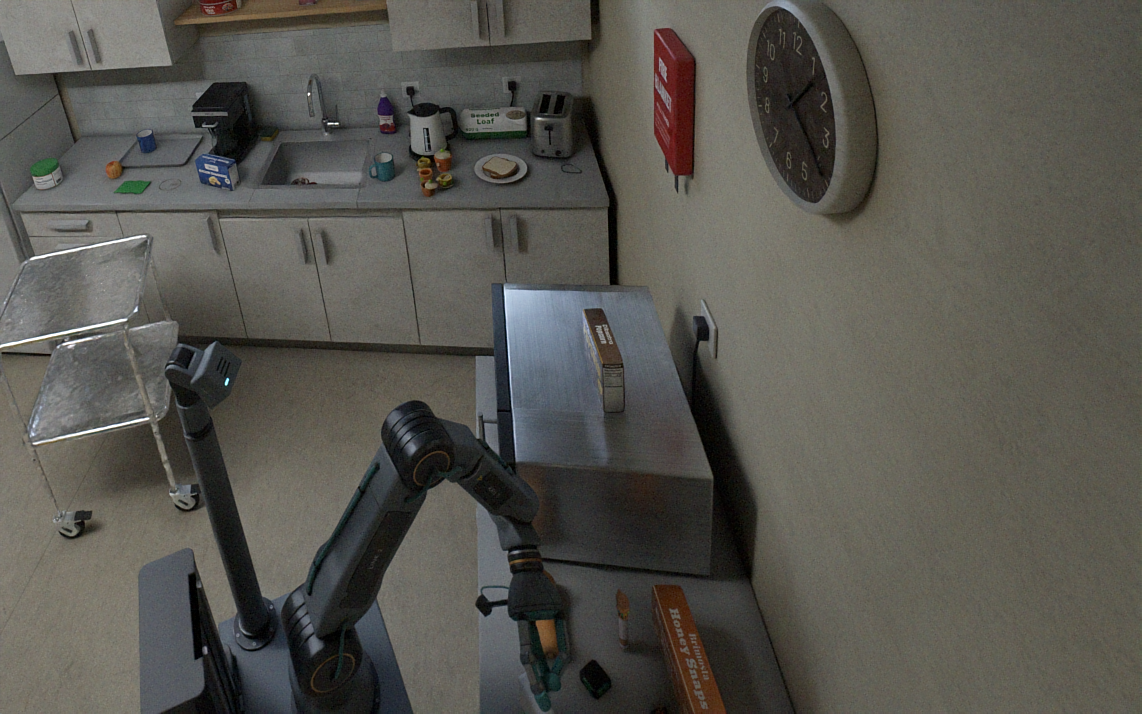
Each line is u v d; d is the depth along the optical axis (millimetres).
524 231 2609
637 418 1357
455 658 1968
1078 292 495
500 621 1308
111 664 2081
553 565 1384
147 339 2739
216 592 2226
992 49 560
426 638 2024
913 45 664
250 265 2936
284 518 2420
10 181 3104
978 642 642
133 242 2645
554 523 1347
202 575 2282
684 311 1649
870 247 775
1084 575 511
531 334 1591
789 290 1012
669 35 1501
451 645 1999
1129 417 462
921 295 686
